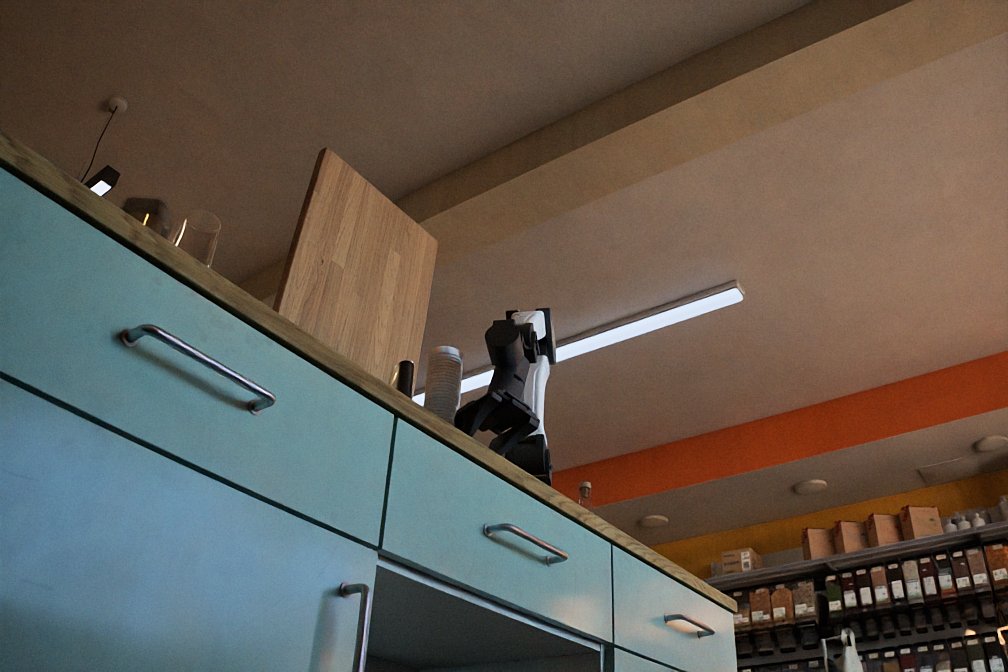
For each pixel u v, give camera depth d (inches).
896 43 106.40
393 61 124.97
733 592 219.70
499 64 124.90
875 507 226.76
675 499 230.86
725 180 144.15
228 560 30.03
